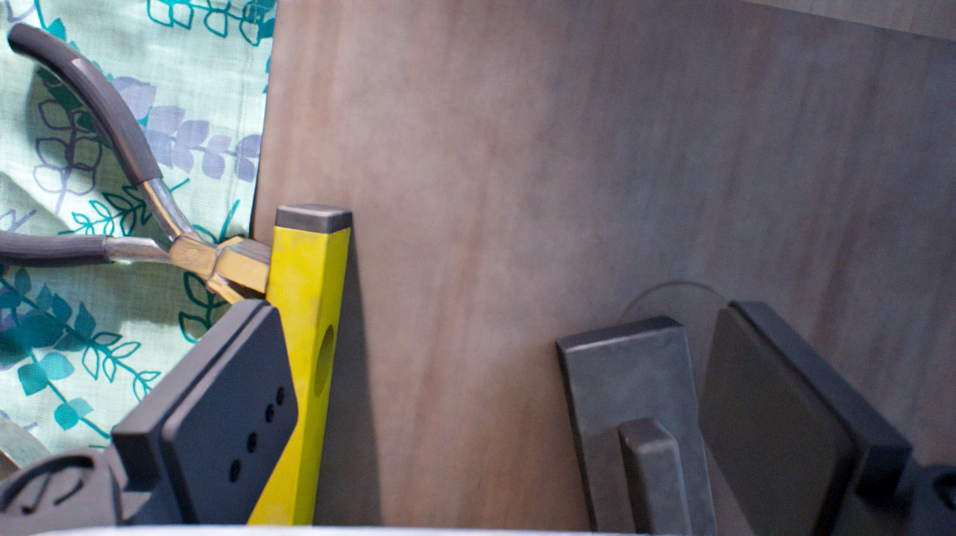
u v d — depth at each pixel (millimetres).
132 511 66
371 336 265
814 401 72
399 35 245
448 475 278
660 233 263
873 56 254
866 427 66
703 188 260
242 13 240
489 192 257
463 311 265
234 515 86
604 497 258
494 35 246
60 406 264
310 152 251
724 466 97
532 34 247
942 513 57
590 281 265
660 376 250
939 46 254
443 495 279
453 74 248
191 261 245
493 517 282
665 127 255
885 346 275
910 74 256
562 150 255
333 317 246
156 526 70
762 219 263
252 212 254
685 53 251
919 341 276
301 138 250
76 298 257
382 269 261
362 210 256
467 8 244
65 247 239
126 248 243
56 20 238
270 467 100
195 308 259
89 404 264
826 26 251
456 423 274
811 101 256
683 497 229
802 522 73
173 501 73
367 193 255
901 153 261
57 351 260
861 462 64
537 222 260
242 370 89
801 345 82
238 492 88
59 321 258
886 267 269
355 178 254
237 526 87
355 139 251
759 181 261
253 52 243
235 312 97
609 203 260
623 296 267
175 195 251
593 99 252
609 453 255
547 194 258
